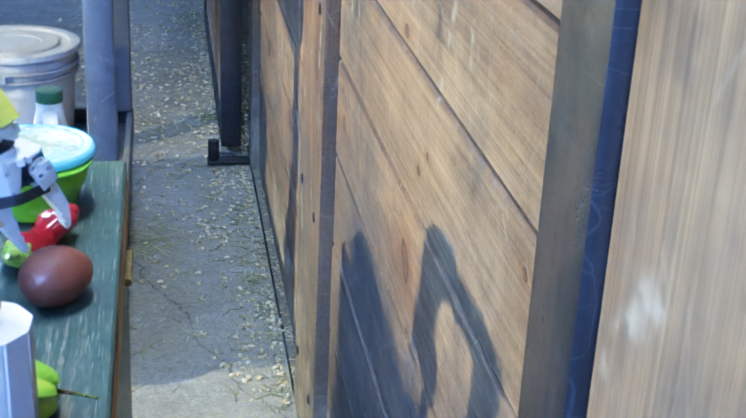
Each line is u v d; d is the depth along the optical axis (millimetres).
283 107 2362
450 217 971
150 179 2940
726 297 304
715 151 309
